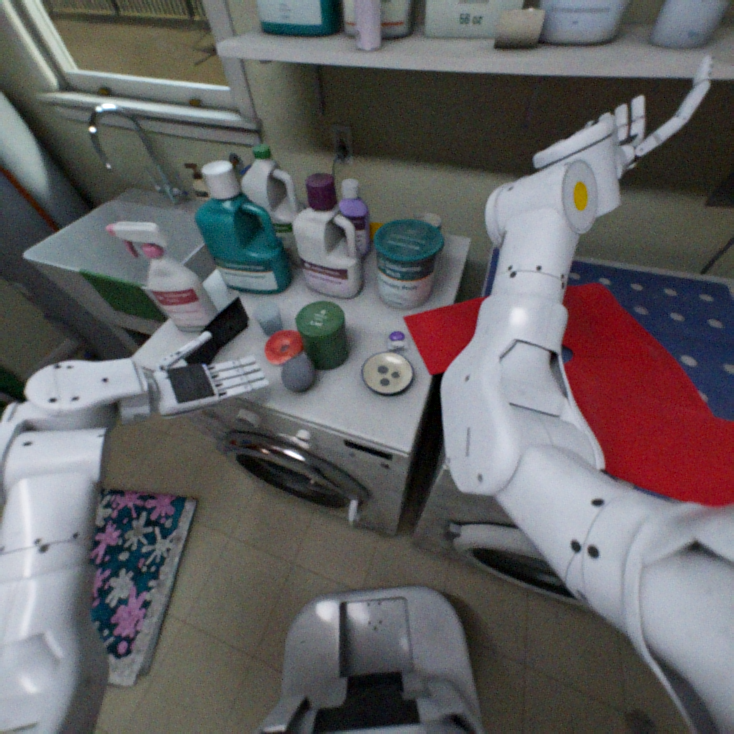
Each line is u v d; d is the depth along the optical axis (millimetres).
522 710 1115
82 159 1533
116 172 1522
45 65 1257
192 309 765
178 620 1282
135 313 1268
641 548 182
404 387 685
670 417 640
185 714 1136
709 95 758
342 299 879
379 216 1249
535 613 1259
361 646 1051
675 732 1082
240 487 1572
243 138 1174
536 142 916
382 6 684
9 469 364
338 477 871
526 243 356
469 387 333
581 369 716
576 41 620
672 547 167
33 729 285
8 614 315
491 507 724
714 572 155
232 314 770
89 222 1402
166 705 1150
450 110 925
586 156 377
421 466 1606
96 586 1337
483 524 823
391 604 1111
